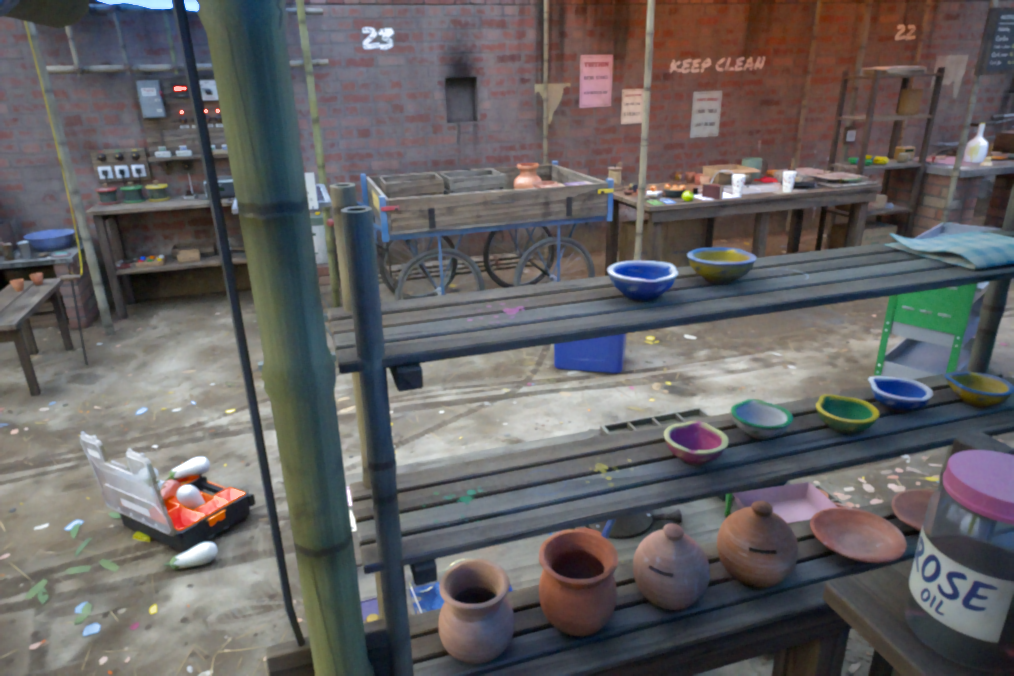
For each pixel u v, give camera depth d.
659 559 0.875
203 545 2.463
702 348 4.231
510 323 0.672
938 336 3.392
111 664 2.079
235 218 5.404
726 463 0.827
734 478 0.798
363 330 0.584
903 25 6.587
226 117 0.469
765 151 6.625
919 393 0.945
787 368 3.929
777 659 1.733
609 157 6.167
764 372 3.886
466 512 0.748
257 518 2.730
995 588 0.501
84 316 4.816
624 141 6.153
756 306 0.704
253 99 0.459
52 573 2.465
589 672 0.822
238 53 0.447
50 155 4.897
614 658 0.832
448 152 5.718
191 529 2.499
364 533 0.719
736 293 0.741
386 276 5.054
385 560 0.676
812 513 1.422
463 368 4.037
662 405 3.542
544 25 5.522
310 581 0.612
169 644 2.145
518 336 0.639
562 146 5.997
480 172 4.998
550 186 4.421
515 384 3.816
